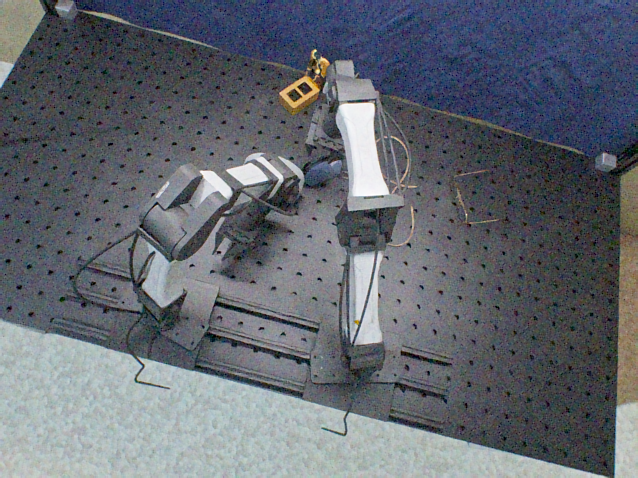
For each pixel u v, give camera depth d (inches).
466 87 49.51
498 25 41.56
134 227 44.79
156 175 46.81
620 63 41.96
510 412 43.40
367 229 33.60
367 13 43.86
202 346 41.97
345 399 40.99
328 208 47.94
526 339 45.93
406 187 32.33
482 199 50.53
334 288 45.24
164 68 51.04
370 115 33.52
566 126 51.13
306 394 40.73
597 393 45.01
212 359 40.98
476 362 44.56
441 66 47.44
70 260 43.02
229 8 46.80
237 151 48.80
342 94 33.51
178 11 49.21
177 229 28.09
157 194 28.30
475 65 46.43
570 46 41.77
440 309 45.86
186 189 28.34
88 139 47.19
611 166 52.59
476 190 50.80
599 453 43.15
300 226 46.92
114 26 52.05
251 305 42.96
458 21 42.04
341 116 33.61
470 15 41.13
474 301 46.57
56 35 50.75
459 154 52.06
